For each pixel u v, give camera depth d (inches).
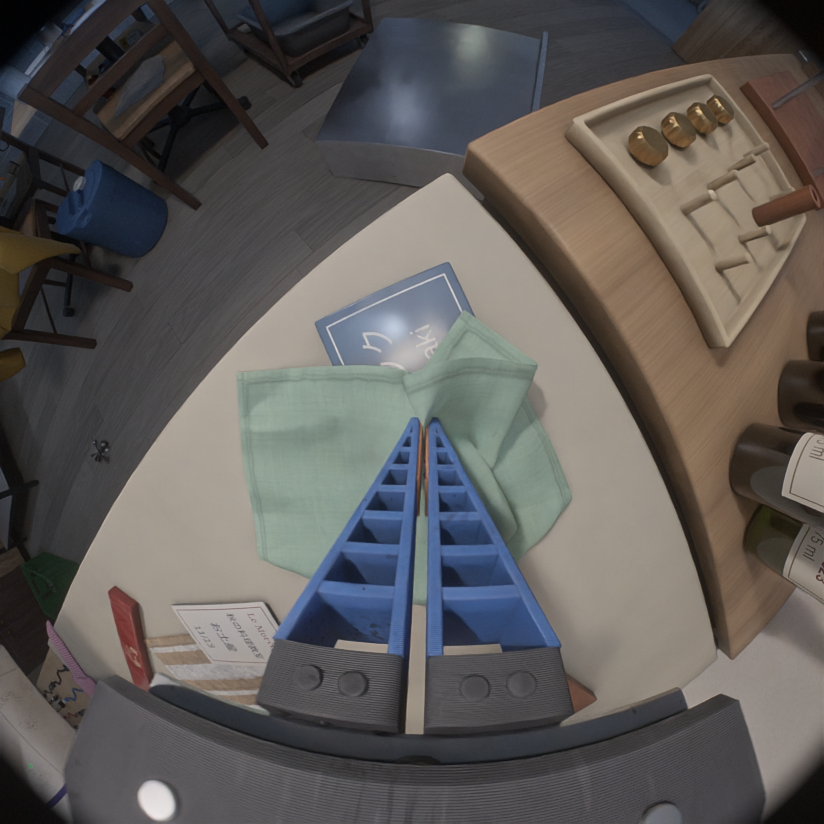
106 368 37.64
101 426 39.04
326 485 7.28
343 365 6.43
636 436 7.13
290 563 7.17
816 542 3.84
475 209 6.45
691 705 7.88
